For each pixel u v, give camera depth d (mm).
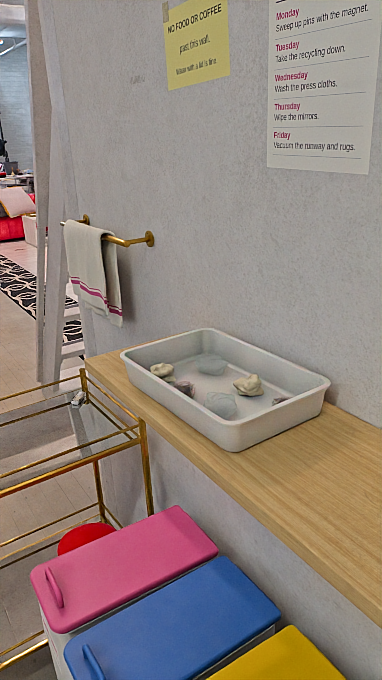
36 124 2185
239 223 1000
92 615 1100
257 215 950
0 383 3613
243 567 1325
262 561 1236
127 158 1322
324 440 799
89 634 1054
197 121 1035
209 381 997
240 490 699
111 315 1492
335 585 571
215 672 1015
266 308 993
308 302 892
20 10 11127
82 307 1893
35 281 6133
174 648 1016
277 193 892
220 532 1387
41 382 3358
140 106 1207
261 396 931
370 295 776
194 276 1186
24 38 13206
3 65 15609
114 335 1692
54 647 1161
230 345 1051
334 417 860
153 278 1361
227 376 1013
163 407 920
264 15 820
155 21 1074
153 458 1663
